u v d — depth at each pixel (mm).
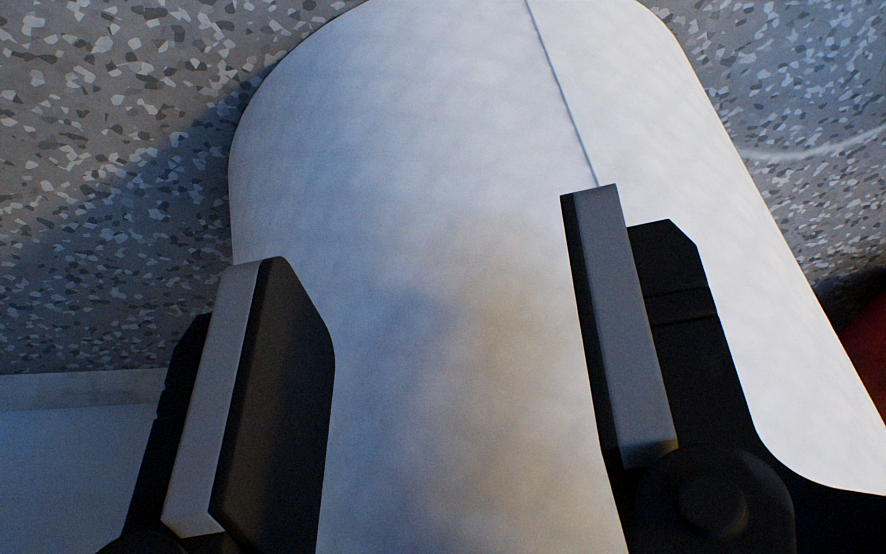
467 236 136
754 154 241
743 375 123
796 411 122
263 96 184
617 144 148
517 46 160
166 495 84
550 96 152
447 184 143
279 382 99
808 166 251
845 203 271
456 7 167
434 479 117
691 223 141
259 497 88
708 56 206
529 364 121
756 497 66
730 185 156
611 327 82
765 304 135
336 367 136
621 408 76
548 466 113
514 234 134
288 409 100
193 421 89
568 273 129
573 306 126
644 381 77
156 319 250
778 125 233
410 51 162
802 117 232
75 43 170
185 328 257
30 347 249
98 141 191
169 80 181
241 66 182
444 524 113
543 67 157
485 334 125
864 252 299
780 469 72
